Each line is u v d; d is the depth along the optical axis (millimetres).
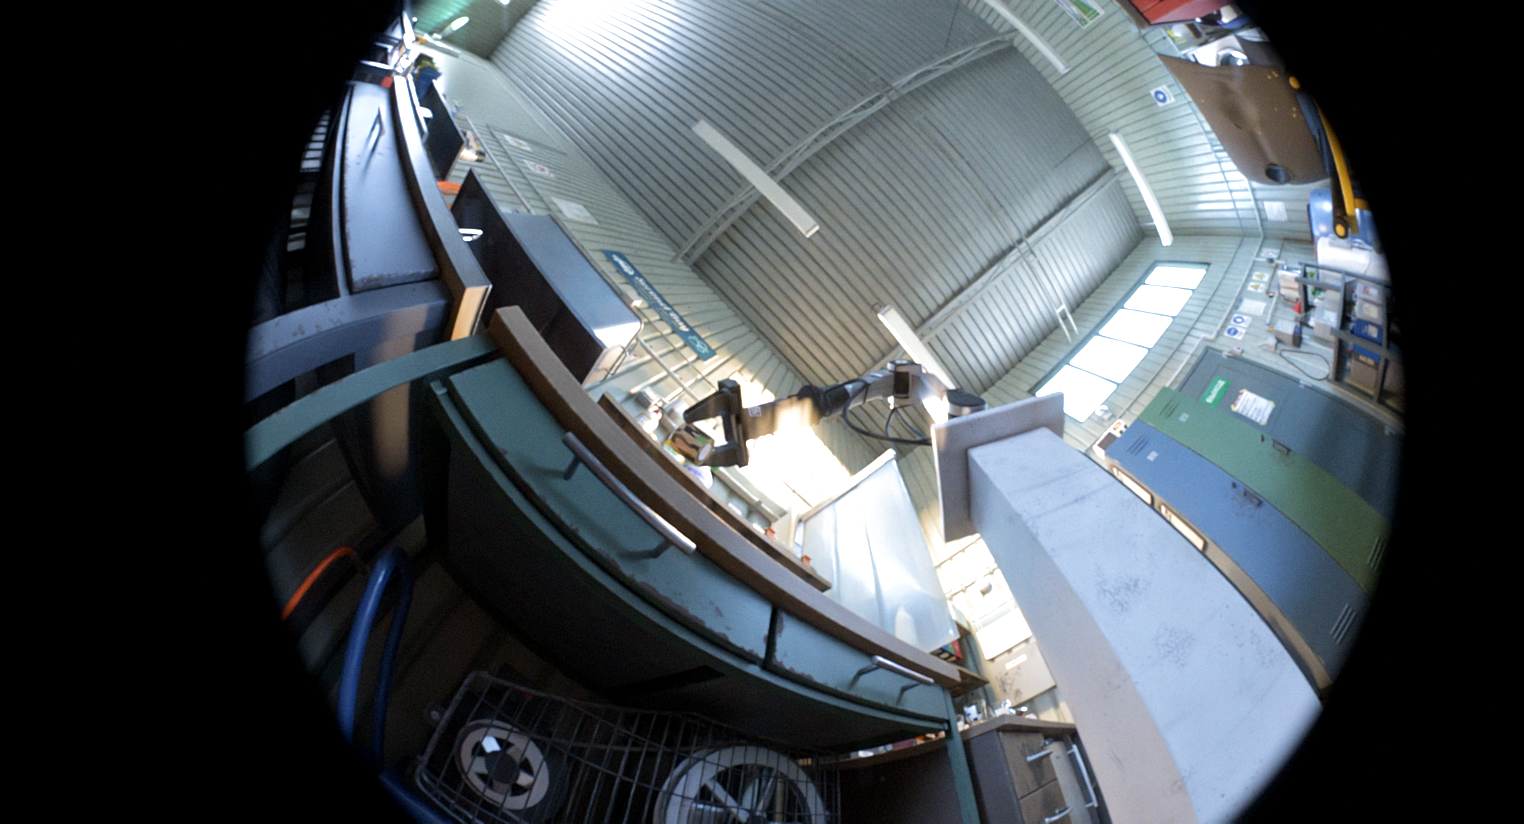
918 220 2890
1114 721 72
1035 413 306
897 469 3739
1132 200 2468
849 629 370
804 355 3403
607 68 1955
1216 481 694
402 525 223
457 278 184
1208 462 773
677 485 325
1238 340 1058
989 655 1389
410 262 128
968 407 418
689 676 311
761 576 330
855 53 2125
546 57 1576
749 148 2601
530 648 338
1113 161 2269
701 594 272
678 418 1189
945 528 358
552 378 256
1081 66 1431
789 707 336
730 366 2201
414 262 134
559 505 209
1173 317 1791
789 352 3391
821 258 3048
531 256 596
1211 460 762
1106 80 1342
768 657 279
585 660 327
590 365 719
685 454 452
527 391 239
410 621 152
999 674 1213
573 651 320
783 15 1854
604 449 275
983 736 360
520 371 245
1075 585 139
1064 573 151
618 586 218
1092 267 2945
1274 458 437
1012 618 1479
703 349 1997
